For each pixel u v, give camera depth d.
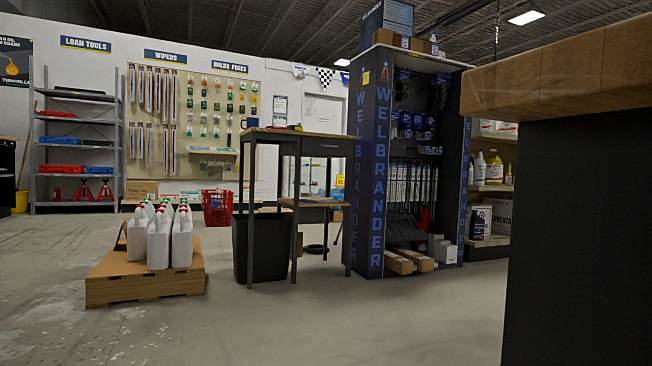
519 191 0.344
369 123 1.957
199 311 1.456
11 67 3.814
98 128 4.228
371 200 1.938
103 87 4.219
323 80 5.496
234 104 4.910
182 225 1.600
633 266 0.254
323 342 1.240
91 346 1.146
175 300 1.562
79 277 1.807
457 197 2.270
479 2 6.395
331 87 5.597
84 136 4.170
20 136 3.898
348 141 1.924
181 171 4.663
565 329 0.299
